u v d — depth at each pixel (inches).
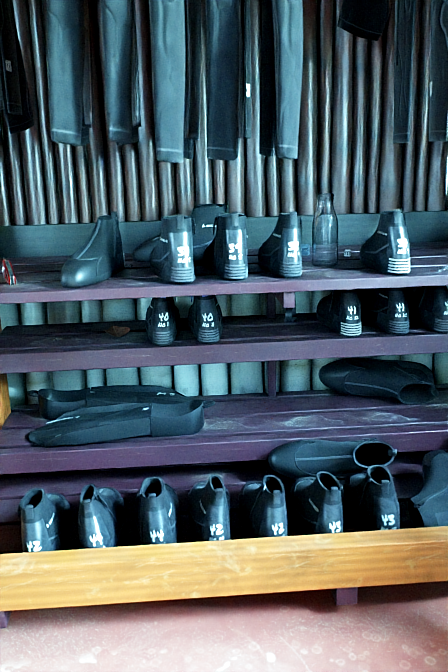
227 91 48.48
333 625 51.34
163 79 44.52
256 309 77.04
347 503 60.54
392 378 73.27
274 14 44.84
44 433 66.68
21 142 70.92
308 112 71.91
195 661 48.13
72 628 51.83
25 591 49.25
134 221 73.24
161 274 57.47
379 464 62.89
